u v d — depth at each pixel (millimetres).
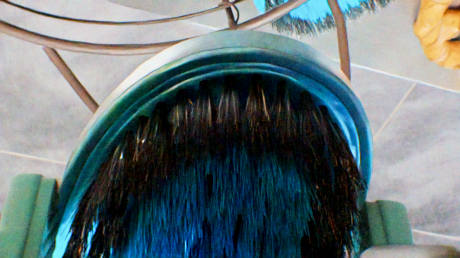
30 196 260
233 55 244
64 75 438
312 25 619
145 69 255
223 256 260
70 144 1824
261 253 261
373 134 1938
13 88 1720
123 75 1742
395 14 669
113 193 253
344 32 442
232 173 249
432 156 2006
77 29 1663
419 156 1999
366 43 681
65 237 279
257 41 246
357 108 253
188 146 247
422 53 695
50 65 1701
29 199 259
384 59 693
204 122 240
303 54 246
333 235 255
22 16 1628
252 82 245
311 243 260
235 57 244
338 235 262
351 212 252
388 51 689
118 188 253
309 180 251
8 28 426
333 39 674
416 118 1929
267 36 249
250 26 447
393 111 1907
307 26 620
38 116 1769
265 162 240
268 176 241
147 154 240
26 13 1626
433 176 2045
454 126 1961
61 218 277
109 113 257
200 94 244
